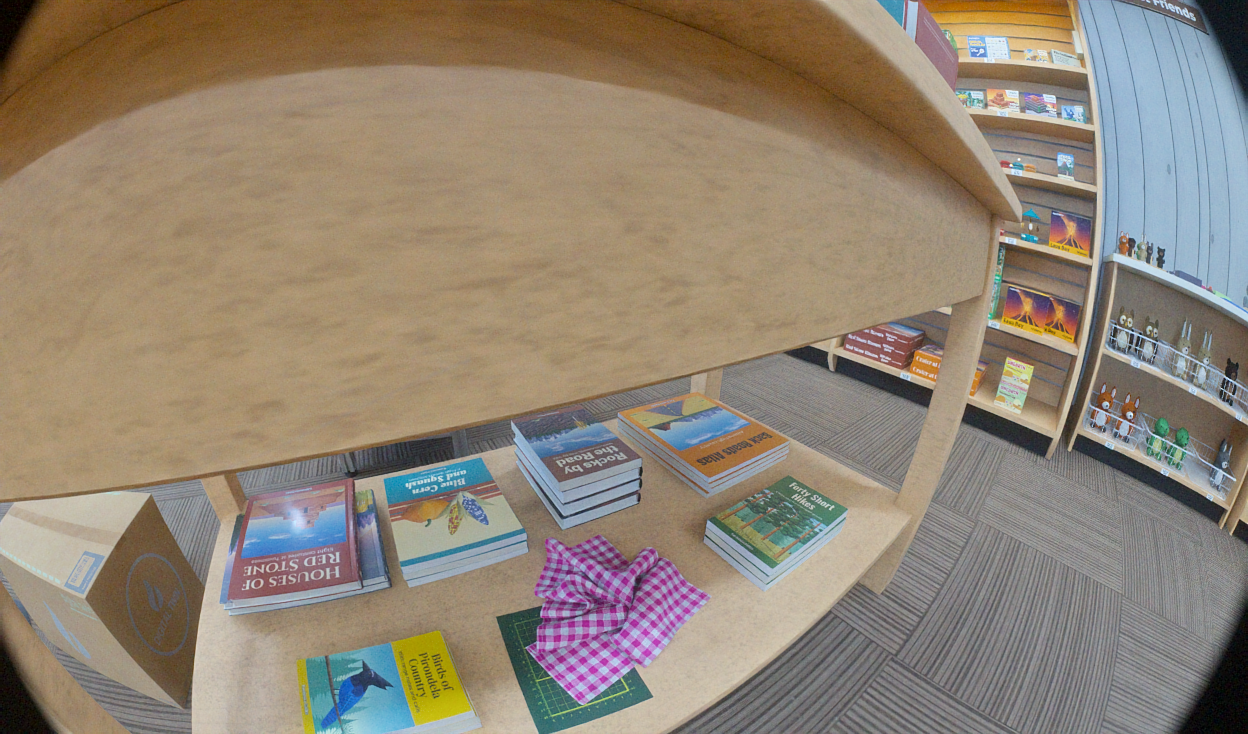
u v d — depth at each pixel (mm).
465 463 729
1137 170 682
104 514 302
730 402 1625
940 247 302
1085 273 982
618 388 144
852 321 226
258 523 474
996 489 941
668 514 681
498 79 93
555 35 96
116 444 55
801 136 160
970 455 1148
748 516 604
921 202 254
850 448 1268
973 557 713
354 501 583
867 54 111
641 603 463
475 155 97
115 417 55
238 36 51
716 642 433
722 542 577
